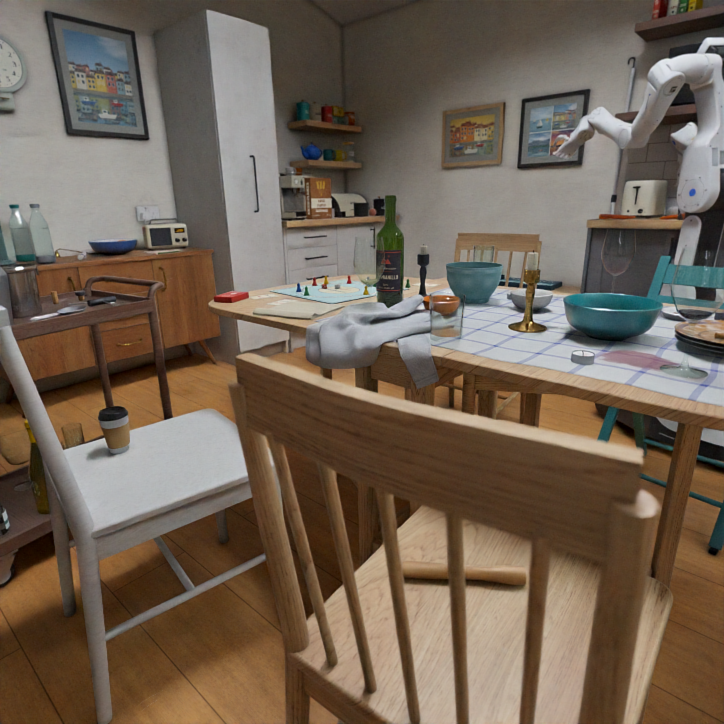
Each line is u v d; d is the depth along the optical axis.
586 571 0.790
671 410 0.704
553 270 3.391
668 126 2.764
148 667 1.151
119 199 3.024
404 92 3.820
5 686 1.113
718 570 1.411
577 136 2.415
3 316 0.771
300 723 0.690
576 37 2.965
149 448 1.220
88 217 2.914
